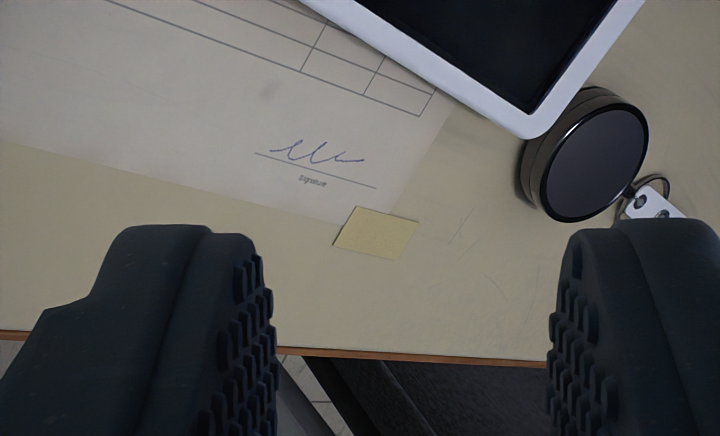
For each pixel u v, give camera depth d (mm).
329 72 289
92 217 274
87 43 247
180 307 78
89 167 266
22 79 243
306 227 317
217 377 76
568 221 360
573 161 345
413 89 309
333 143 304
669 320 73
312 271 328
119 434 65
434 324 376
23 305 278
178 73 264
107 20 246
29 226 266
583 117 337
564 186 350
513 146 346
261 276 94
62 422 66
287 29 274
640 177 394
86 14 243
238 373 83
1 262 267
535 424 579
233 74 273
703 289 76
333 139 303
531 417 583
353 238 329
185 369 71
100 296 78
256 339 96
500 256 375
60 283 280
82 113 256
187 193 286
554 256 392
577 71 311
